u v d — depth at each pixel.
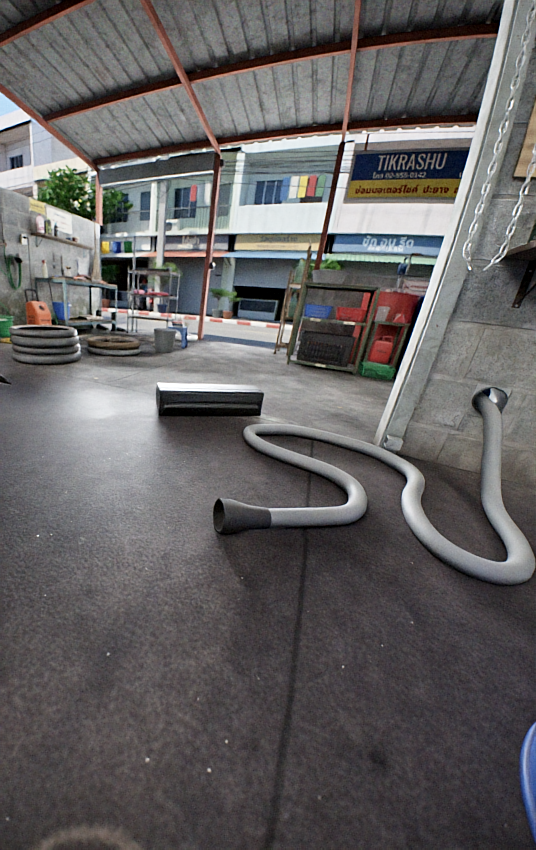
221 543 0.678
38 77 3.021
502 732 0.353
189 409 1.417
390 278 3.424
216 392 1.426
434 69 2.248
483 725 0.362
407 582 0.598
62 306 4.170
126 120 3.587
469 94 2.387
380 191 3.182
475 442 1.061
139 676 0.416
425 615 0.526
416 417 1.130
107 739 0.346
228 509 0.675
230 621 0.504
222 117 3.325
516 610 0.535
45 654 0.433
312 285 3.064
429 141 8.566
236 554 0.649
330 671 0.434
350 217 10.120
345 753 0.341
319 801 0.300
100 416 1.363
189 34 2.370
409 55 2.184
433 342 0.992
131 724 0.362
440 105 2.586
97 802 0.293
